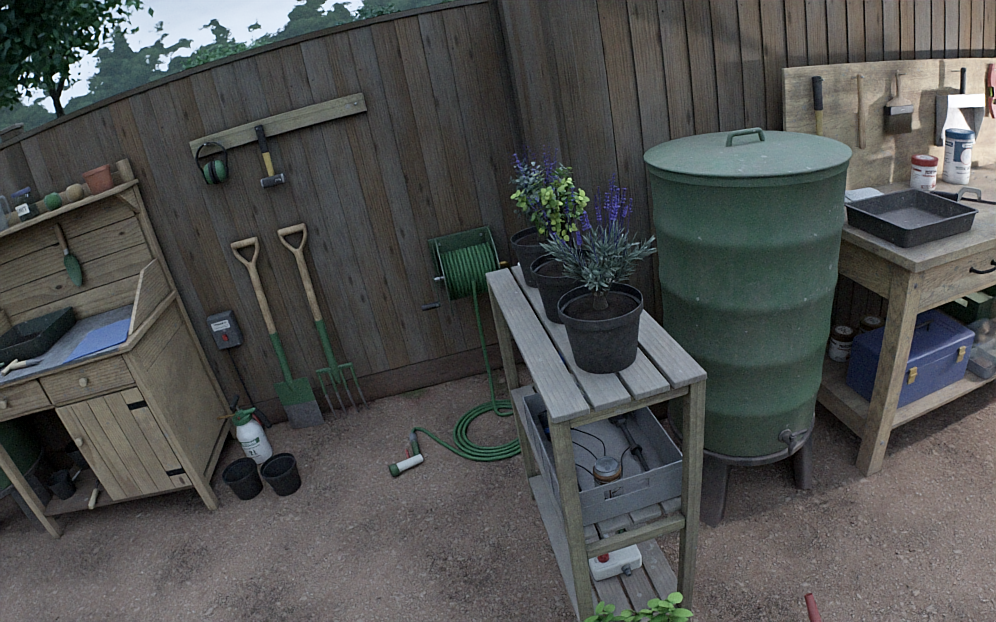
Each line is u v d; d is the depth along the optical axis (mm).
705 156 1331
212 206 2260
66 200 2049
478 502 2066
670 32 1622
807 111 1733
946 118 1771
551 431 1018
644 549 1586
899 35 1757
